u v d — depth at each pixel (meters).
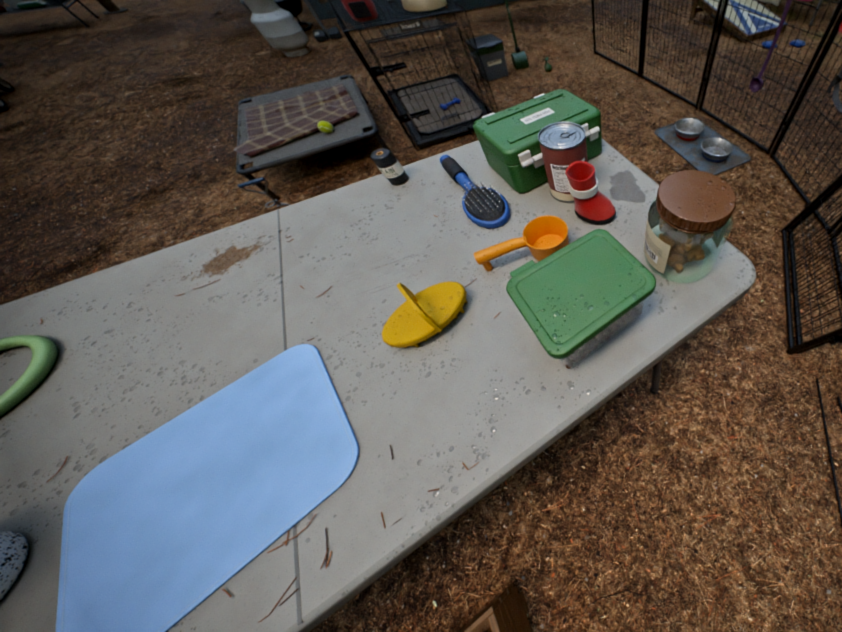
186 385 0.351
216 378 0.356
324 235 0.490
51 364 0.362
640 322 0.395
